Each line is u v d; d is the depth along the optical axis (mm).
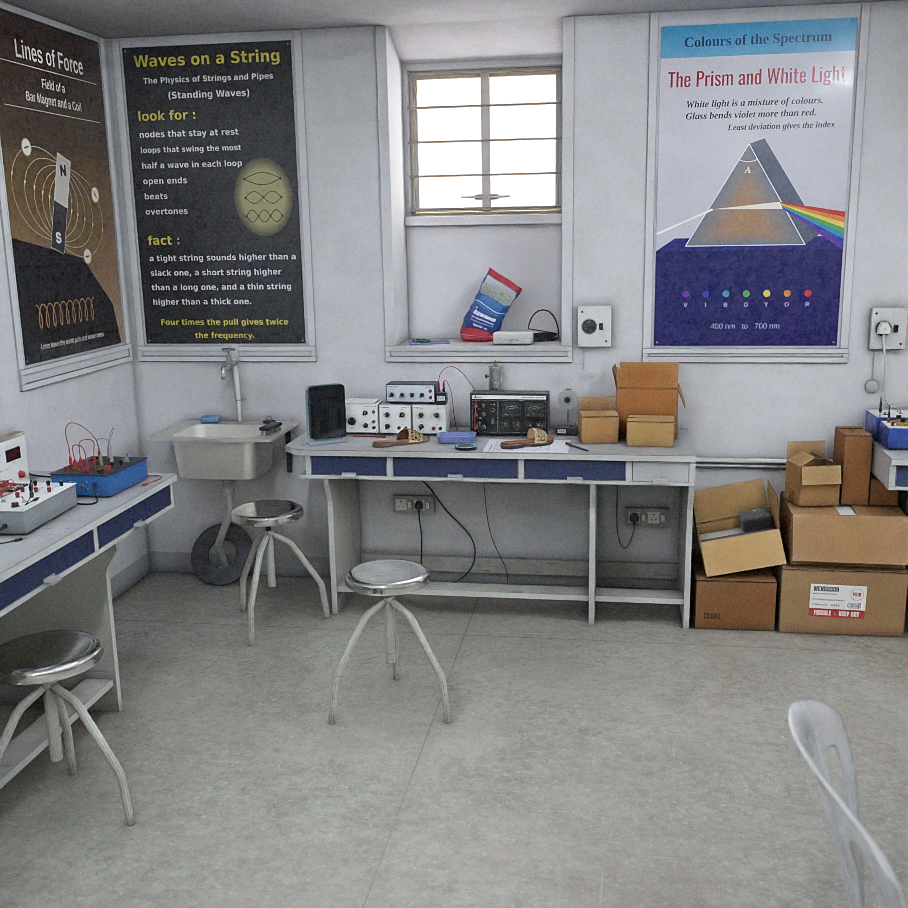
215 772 3089
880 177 4071
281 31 4297
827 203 4118
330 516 4249
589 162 4225
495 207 4614
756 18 4013
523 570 4617
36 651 2774
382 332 4513
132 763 3151
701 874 2565
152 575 4877
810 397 4298
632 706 3465
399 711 3459
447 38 4311
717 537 4177
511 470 4040
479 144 4640
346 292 4499
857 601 3989
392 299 4467
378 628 4180
